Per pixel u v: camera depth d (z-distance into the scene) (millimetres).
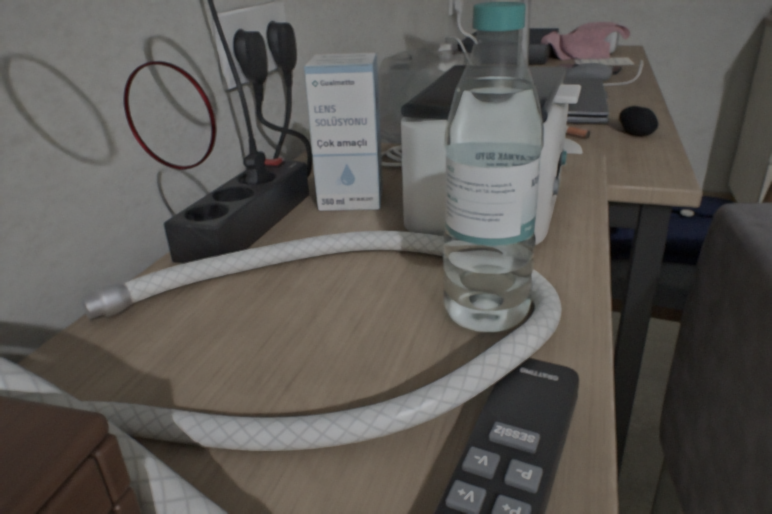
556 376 352
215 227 512
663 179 840
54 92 465
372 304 467
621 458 1060
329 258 539
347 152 606
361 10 1071
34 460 153
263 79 704
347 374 392
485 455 295
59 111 471
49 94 461
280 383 387
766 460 611
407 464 322
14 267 447
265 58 703
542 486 282
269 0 761
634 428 1423
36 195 459
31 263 461
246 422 330
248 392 380
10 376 199
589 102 1149
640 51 1752
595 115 1100
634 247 882
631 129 1014
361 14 1073
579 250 533
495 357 343
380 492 306
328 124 593
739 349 688
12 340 452
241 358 412
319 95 580
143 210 576
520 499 276
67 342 438
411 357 405
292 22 826
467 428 344
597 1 2323
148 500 217
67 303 499
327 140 601
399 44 1310
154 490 217
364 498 303
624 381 987
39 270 469
